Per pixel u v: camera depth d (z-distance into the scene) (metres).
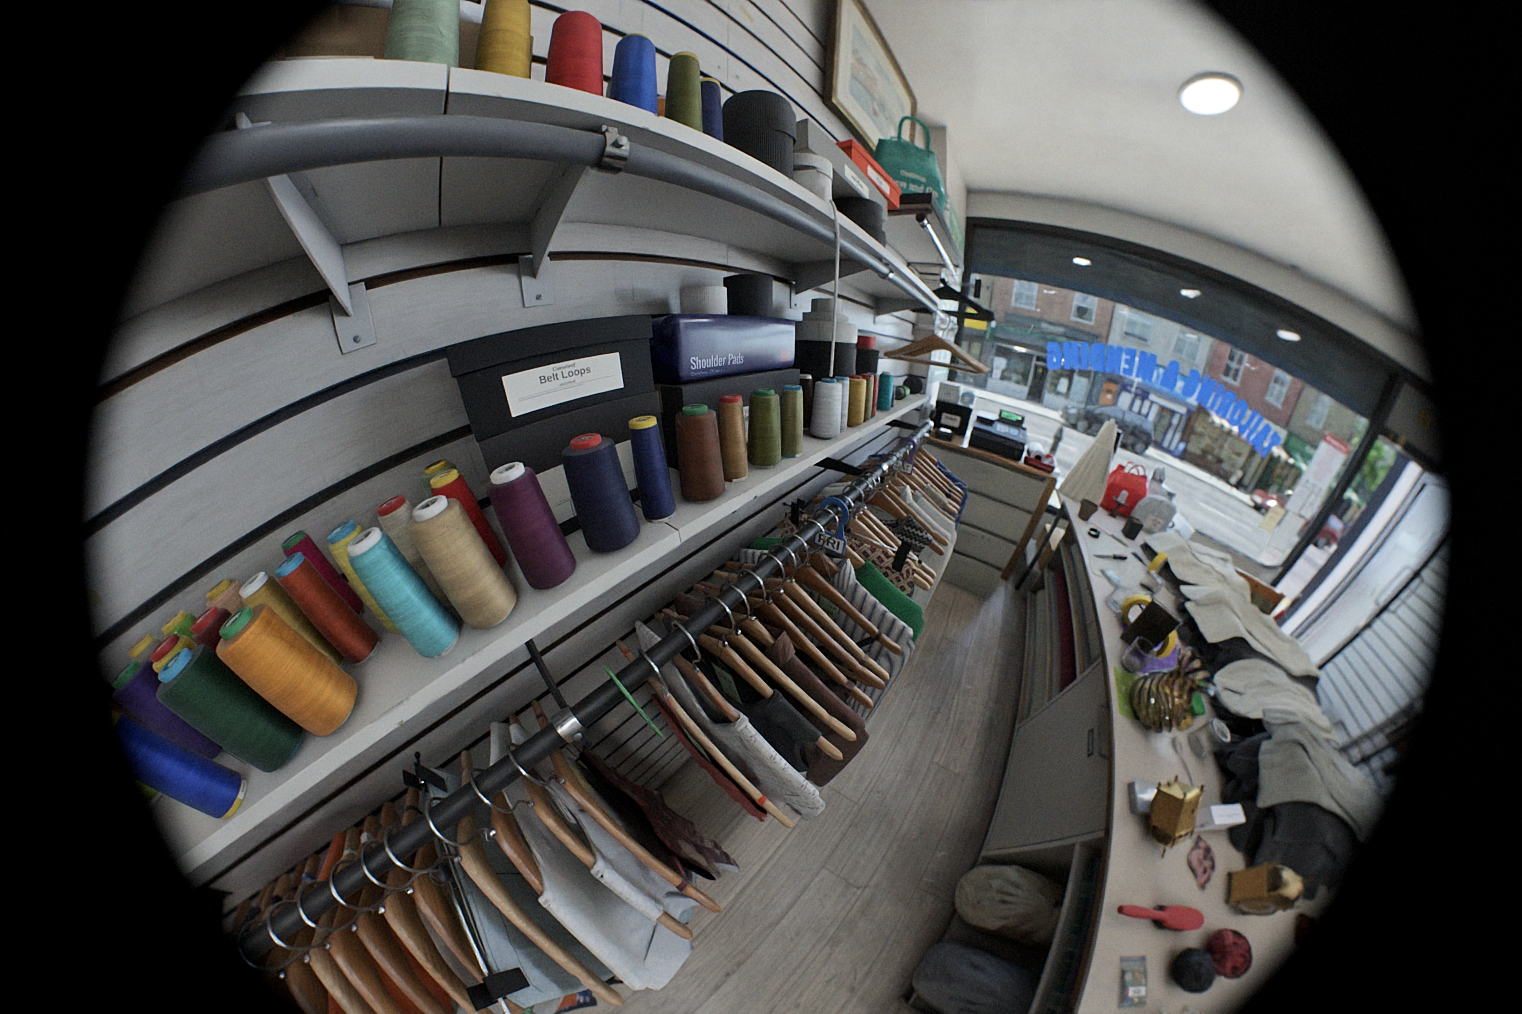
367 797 0.166
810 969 0.403
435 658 0.156
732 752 0.490
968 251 1.504
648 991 0.303
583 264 0.294
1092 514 1.156
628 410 0.309
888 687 0.635
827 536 0.598
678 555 0.666
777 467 0.446
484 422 0.201
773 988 0.349
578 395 0.261
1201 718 0.299
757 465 0.434
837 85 0.339
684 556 0.683
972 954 0.270
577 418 0.266
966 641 1.575
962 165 0.968
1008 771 0.863
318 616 0.095
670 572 0.664
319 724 0.065
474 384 0.182
